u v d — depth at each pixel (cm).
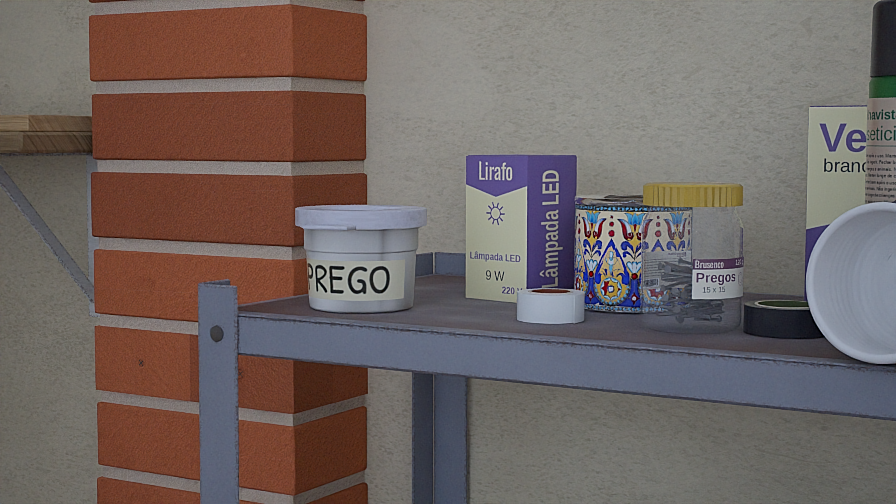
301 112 125.3
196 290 130.9
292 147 124.4
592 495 125.1
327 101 128.6
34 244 157.9
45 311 157.8
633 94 120.6
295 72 124.1
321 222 99.6
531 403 127.6
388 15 132.4
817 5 112.2
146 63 132.0
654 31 119.2
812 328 88.6
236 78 127.4
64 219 155.3
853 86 111.2
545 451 127.2
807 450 115.1
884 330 82.4
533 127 125.6
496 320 97.2
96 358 137.9
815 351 83.4
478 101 128.2
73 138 135.7
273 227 125.8
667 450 121.3
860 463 113.0
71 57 153.1
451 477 131.2
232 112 127.4
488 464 130.3
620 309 100.8
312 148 127.0
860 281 83.3
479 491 131.0
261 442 128.3
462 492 130.8
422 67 130.9
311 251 101.8
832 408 79.5
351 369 133.9
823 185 106.0
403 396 134.5
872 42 93.8
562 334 90.3
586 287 102.4
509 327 93.6
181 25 129.5
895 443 111.5
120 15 133.2
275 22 124.1
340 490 133.9
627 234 100.2
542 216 107.5
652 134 120.0
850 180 105.1
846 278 82.6
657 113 119.6
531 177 106.3
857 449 113.0
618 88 121.2
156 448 134.8
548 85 124.6
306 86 126.4
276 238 125.7
